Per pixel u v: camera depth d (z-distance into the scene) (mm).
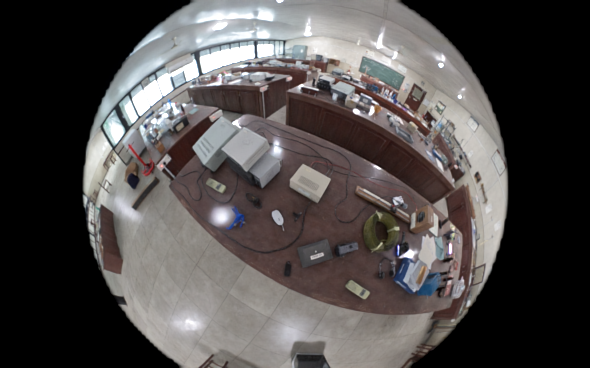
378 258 713
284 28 2837
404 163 1805
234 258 1391
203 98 2911
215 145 859
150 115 1756
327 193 943
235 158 745
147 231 1245
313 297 587
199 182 902
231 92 2385
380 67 4655
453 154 2177
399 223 850
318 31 3279
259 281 1284
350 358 548
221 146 860
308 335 907
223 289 1152
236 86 2207
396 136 1551
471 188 1288
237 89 2262
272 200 884
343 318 1042
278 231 783
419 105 4874
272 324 982
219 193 873
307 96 1830
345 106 1766
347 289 611
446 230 801
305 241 764
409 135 1624
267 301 1157
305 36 4687
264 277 1318
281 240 756
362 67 5343
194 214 768
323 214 861
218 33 1565
